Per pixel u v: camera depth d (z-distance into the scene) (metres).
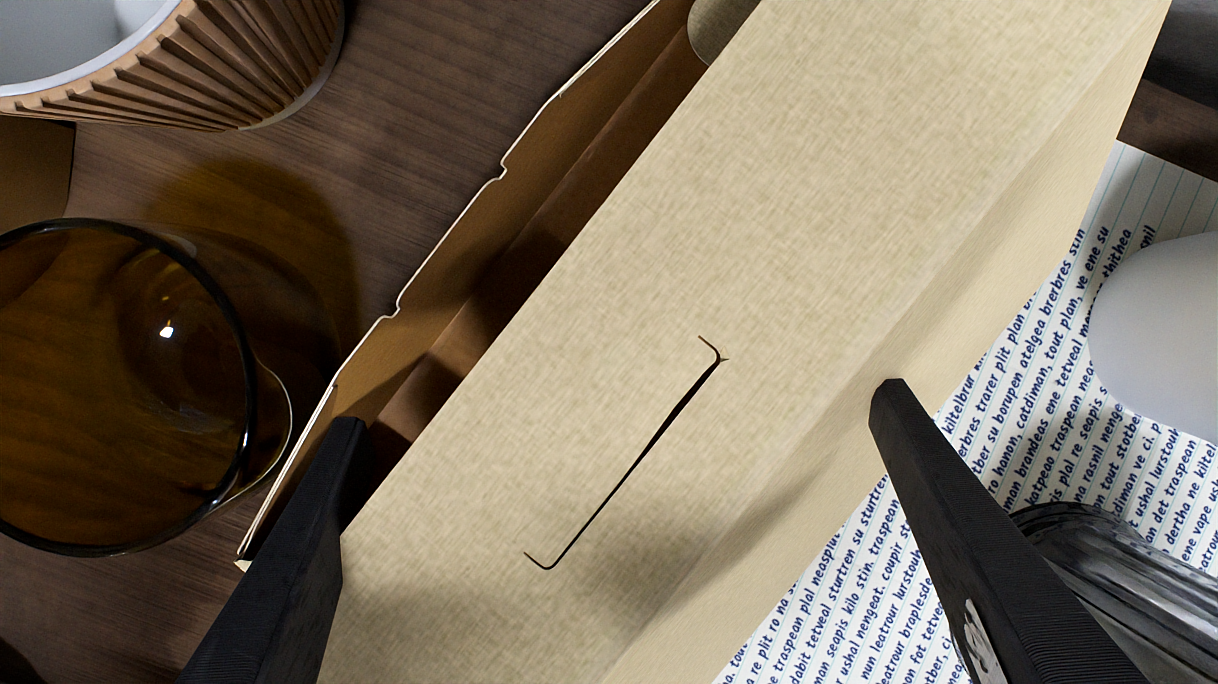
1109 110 0.129
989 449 0.277
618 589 0.113
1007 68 0.108
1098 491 0.278
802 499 0.142
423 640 0.115
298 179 0.266
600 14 0.263
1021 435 0.276
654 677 0.143
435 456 0.115
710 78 0.111
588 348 0.113
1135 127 0.269
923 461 0.113
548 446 0.113
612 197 0.113
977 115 0.109
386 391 0.261
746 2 0.206
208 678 0.090
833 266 0.110
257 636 0.094
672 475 0.112
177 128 0.225
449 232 0.212
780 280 0.111
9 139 0.235
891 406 0.124
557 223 0.267
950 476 0.110
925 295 0.113
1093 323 0.270
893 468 0.123
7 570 0.275
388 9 0.262
